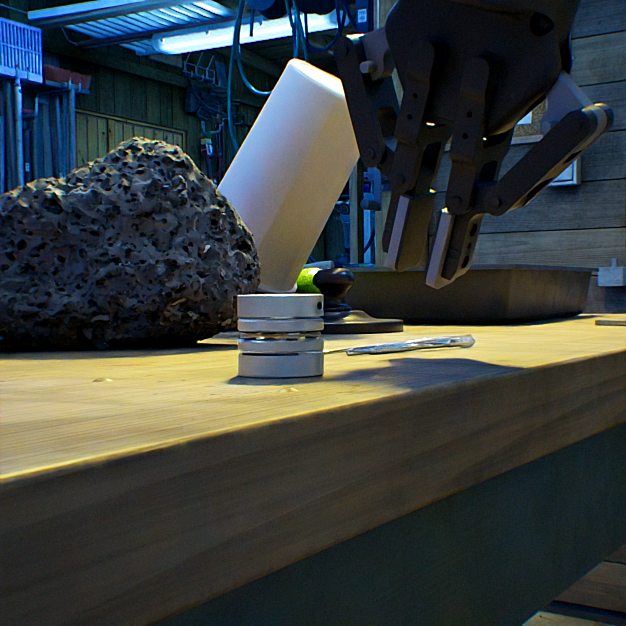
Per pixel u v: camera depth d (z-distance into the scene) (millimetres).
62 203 544
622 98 2541
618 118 2546
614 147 2553
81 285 541
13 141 5977
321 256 8891
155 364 444
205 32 5801
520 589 595
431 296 875
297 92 728
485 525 552
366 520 290
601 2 2565
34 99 6110
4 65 5739
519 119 439
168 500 216
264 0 4116
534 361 432
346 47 463
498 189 437
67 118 6367
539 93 420
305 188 746
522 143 2662
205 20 5832
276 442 251
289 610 388
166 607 216
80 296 540
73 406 283
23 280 542
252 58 7916
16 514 182
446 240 461
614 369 504
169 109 7151
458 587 521
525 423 399
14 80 5771
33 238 543
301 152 733
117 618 203
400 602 466
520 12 401
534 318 938
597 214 2576
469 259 473
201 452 226
